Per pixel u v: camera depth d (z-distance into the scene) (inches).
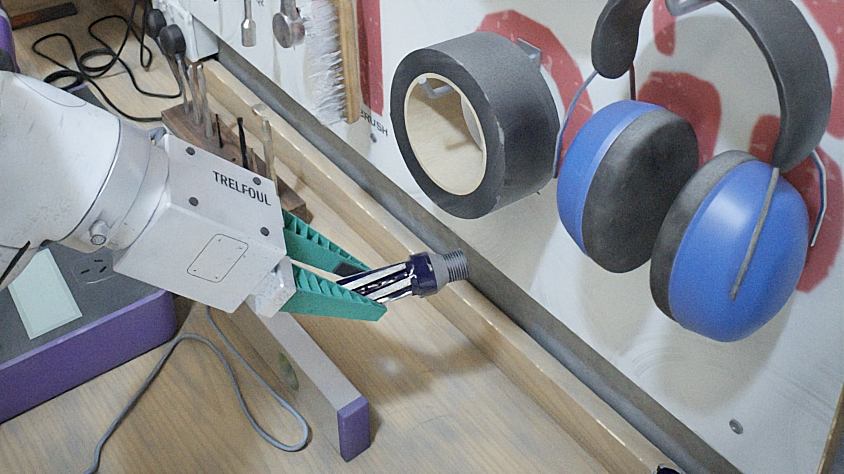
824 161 17.52
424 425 29.42
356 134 33.70
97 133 19.50
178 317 33.88
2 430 29.82
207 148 40.85
